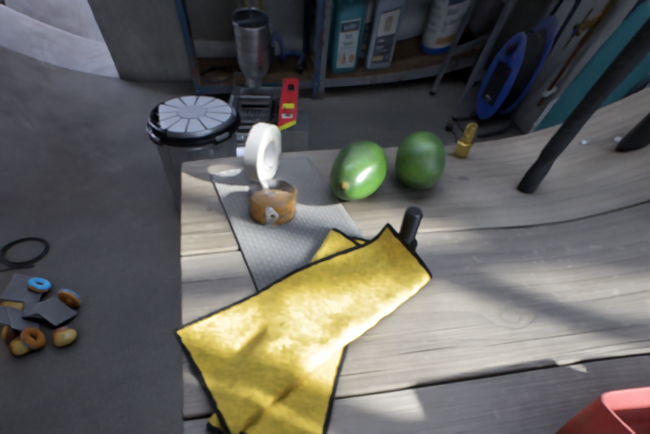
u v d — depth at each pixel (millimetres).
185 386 340
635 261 431
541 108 2293
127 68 2716
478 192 508
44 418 1295
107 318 1535
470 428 320
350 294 392
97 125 2411
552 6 2284
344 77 2573
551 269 428
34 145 2242
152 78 2762
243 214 468
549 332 377
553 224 473
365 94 2707
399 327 378
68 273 1676
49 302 1504
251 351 347
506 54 2182
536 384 344
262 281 408
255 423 319
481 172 536
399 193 500
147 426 1285
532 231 464
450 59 2650
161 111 1548
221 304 392
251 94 2471
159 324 1519
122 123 2436
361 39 2658
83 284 1638
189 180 512
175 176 1645
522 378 347
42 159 2177
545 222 476
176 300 1588
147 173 2110
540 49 2182
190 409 328
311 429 316
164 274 1669
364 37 2651
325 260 408
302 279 396
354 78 2580
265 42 2141
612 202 488
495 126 2442
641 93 596
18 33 2800
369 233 454
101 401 1334
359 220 467
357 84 2613
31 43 2779
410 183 477
